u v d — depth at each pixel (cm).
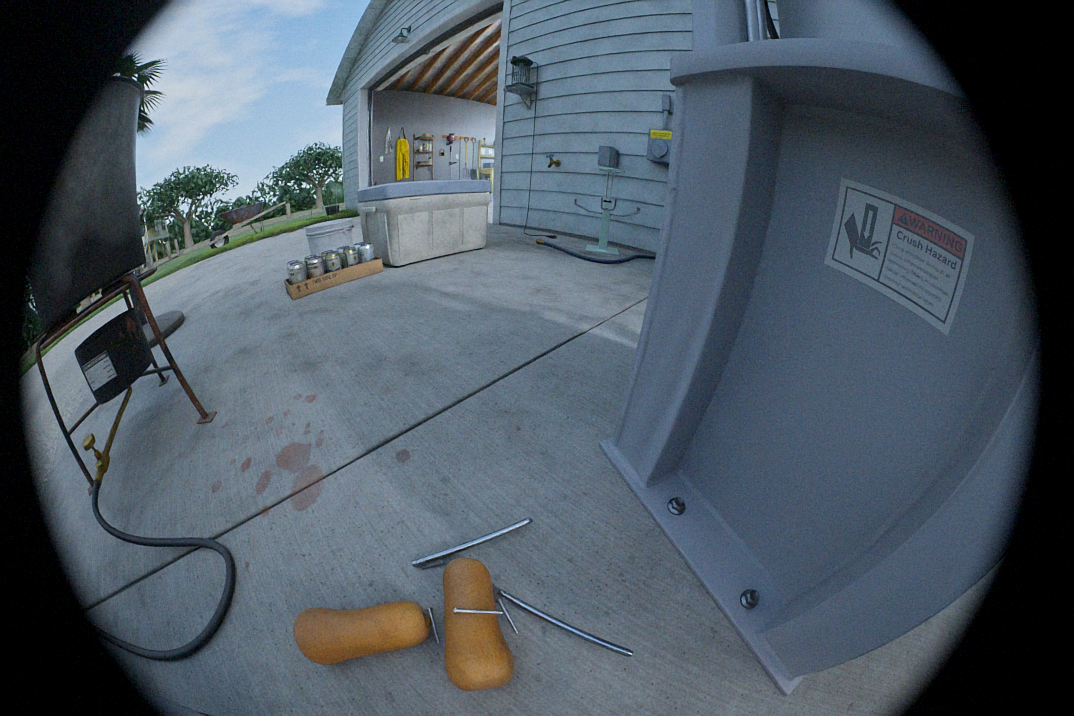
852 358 15.7
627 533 31.6
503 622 22.6
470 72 475.7
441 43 232.4
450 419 47.3
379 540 28.6
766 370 24.5
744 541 27.2
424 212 120.3
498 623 20.5
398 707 13.4
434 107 521.3
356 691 13.6
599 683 17.1
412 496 34.6
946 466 6.3
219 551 19.5
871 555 10.4
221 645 10.8
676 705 13.8
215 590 15.8
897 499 10.6
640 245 180.3
